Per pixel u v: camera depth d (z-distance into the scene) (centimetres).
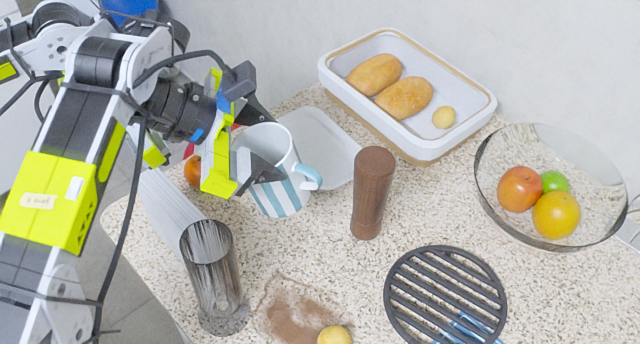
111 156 46.8
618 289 79.0
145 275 79.2
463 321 73.6
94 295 158.9
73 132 46.0
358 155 71.2
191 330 73.9
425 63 105.1
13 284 41.2
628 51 77.9
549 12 85.0
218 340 73.0
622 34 77.2
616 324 75.2
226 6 164.7
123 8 197.5
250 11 155.7
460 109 103.3
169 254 81.6
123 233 50.2
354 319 75.6
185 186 90.2
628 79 80.3
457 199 89.7
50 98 158.9
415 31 110.7
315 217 86.8
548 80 92.2
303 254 82.3
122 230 50.2
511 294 78.4
